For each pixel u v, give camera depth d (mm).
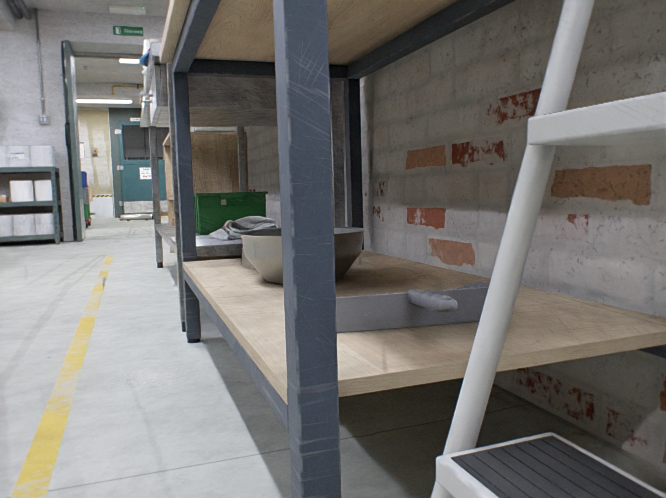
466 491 369
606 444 930
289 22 484
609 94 898
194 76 1802
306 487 524
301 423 517
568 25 422
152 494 817
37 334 1808
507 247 421
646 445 873
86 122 11655
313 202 504
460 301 792
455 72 1323
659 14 804
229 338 878
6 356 1561
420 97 1477
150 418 1099
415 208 1549
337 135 1899
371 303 766
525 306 891
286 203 511
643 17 831
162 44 1481
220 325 965
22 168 5239
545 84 427
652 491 346
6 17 5058
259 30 1332
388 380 589
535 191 419
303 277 506
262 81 1876
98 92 9228
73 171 5562
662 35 804
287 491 816
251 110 1922
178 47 1385
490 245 1231
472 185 1279
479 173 1264
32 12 5501
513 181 1145
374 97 1772
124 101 10819
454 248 1369
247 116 2069
